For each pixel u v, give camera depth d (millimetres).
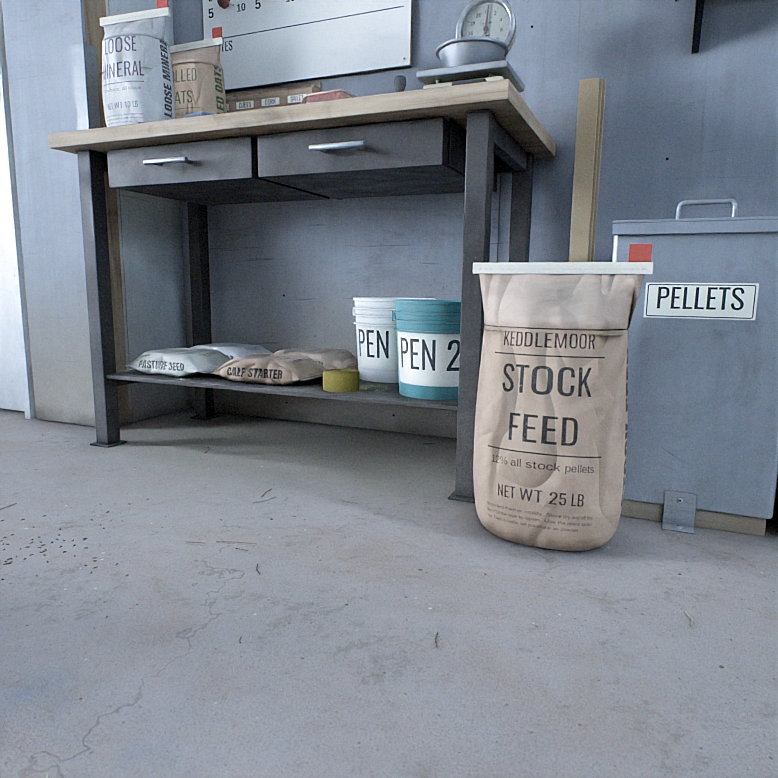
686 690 776
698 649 865
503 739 687
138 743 674
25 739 678
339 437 2059
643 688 779
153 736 685
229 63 2160
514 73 1480
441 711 731
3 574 1061
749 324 1211
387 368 1780
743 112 1605
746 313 1209
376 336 1770
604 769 646
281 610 955
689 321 1251
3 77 2083
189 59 1973
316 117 1417
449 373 1509
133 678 785
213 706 735
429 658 836
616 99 1717
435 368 1507
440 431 2071
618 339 1102
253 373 1715
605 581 1064
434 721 714
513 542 1223
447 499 1467
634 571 1103
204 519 1322
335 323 2167
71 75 1957
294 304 2221
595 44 1717
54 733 688
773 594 1026
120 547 1176
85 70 1933
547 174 1817
